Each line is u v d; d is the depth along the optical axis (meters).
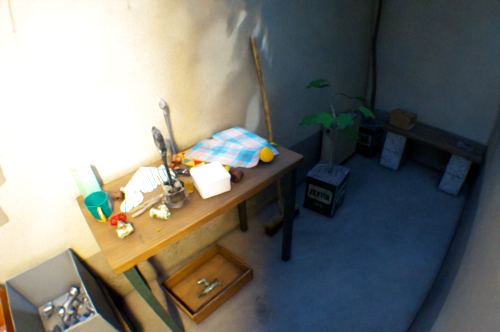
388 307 1.189
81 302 0.967
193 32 1.053
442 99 1.936
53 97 0.779
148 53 0.962
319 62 1.758
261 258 1.591
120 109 0.979
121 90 0.950
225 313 1.270
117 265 0.673
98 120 0.932
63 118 0.833
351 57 2.045
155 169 1.093
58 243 0.973
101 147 0.982
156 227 0.806
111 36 0.834
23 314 0.740
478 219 1.015
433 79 1.923
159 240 0.757
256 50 1.289
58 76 0.764
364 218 1.811
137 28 0.887
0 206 0.747
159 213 0.824
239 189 0.956
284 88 1.610
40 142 0.800
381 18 2.009
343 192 1.880
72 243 1.024
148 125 1.094
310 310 1.250
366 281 1.362
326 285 1.377
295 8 1.393
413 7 1.746
